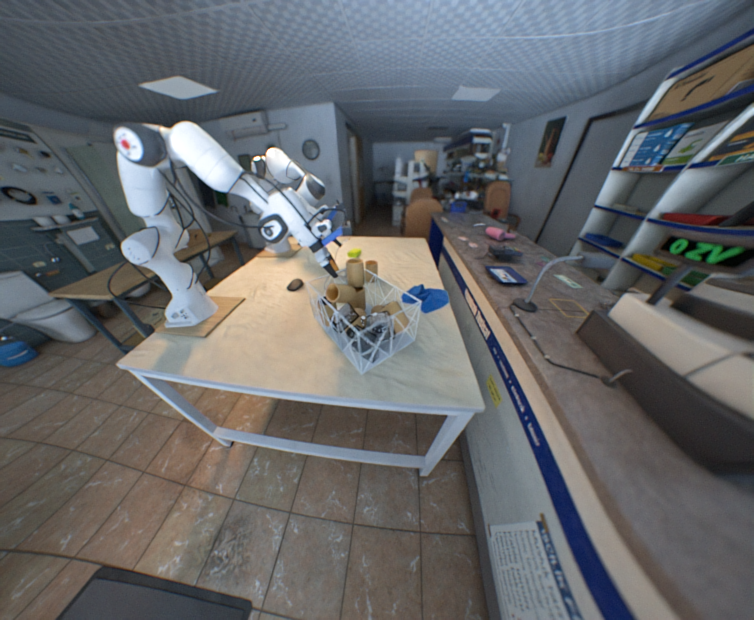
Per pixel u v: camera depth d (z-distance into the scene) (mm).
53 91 1690
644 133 1331
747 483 293
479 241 1393
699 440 308
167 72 1506
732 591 221
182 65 1441
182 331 753
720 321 343
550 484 445
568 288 853
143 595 673
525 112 2921
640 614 262
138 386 1491
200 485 989
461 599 663
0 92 1752
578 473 377
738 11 1230
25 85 1644
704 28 1274
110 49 1231
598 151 1977
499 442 711
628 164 1453
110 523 833
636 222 1625
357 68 1799
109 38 1150
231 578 717
